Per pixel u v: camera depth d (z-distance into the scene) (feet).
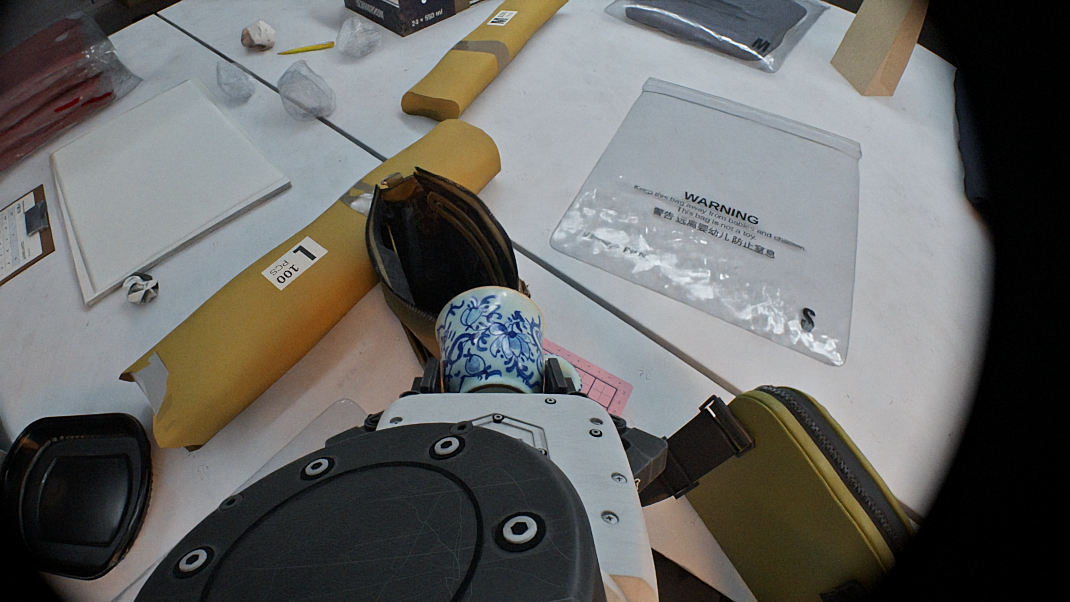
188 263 2.161
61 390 1.766
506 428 0.593
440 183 1.588
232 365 1.540
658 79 2.873
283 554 0.176
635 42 3.181
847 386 1.582
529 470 0.193
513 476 0.191
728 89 2.778
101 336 1.927
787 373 1.640
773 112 2.617
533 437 0.568
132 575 1.331
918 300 1.771
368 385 1.729
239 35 3.681
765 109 2.638
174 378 1.489
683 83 2.836
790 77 2.848
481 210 1.489
